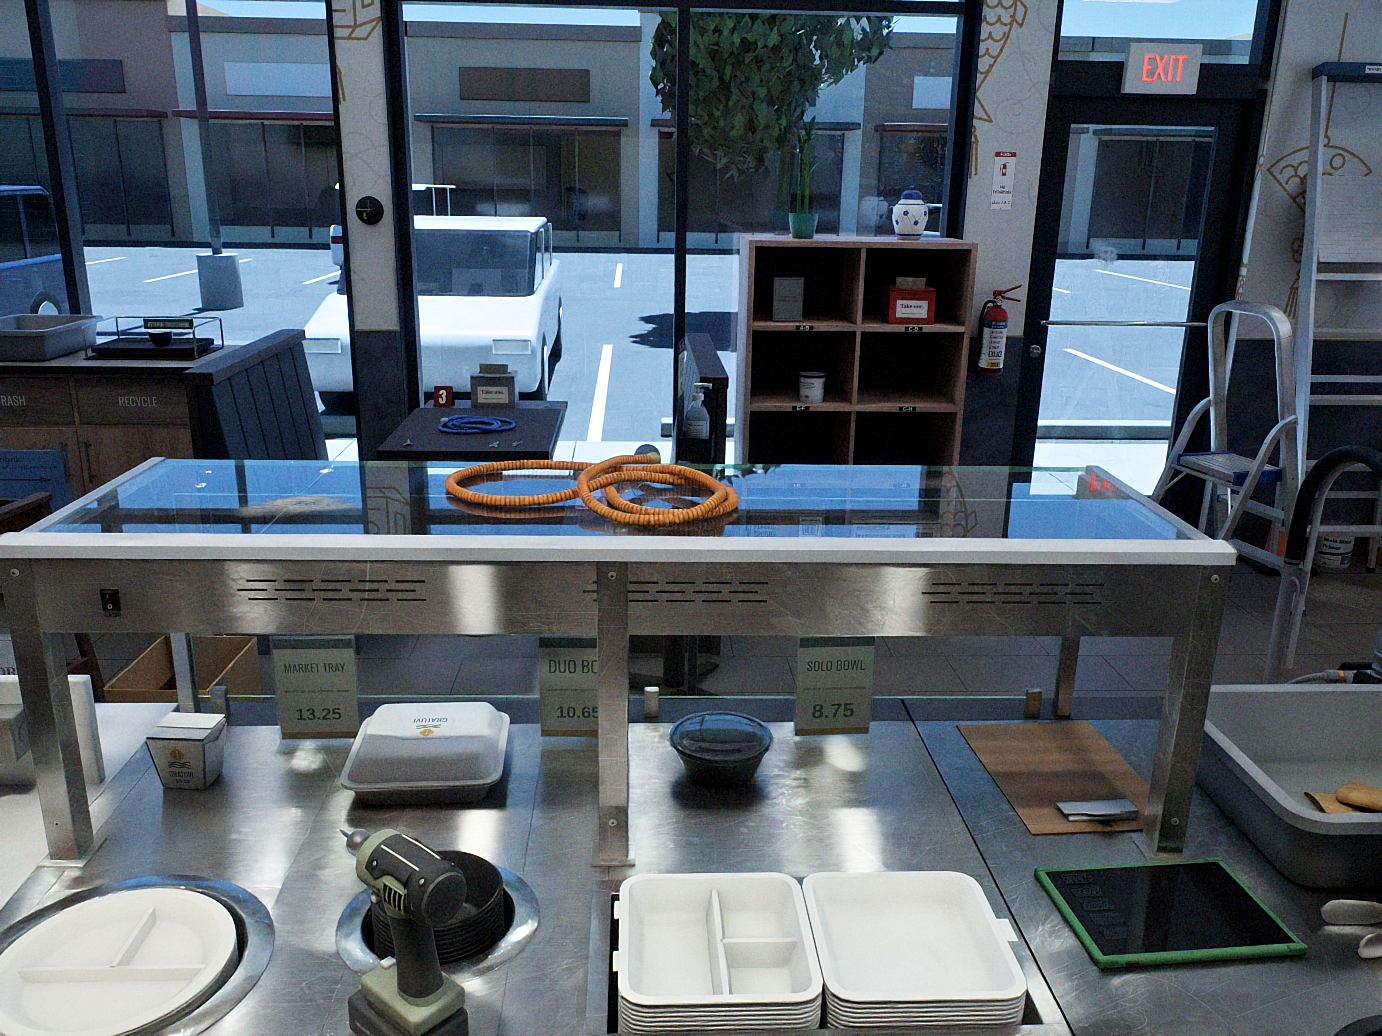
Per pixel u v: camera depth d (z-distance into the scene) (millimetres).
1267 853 1487
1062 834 1549
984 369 4988
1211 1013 1218
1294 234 4983
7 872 1427
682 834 1534
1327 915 1369
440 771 1570
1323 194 4857
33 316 4761
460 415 4388
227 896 1380
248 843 1497
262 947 1292
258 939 1305
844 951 1305
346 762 1614
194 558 1330
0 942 1292
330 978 1249
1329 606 4796
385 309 4897
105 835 1510
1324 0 4699
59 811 1426
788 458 5144
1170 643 4381
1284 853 1442
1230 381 5157
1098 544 1373
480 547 1337
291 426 4583
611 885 1415
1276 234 4979
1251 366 5140
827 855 1492
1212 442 4813
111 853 1470
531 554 1341
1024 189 4871
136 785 1633
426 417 4470
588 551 1342
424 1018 1095
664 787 1651
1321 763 1734
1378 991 1256
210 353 4633
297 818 1557
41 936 1296
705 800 1619
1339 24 4730
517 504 1508
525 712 1875
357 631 1367
